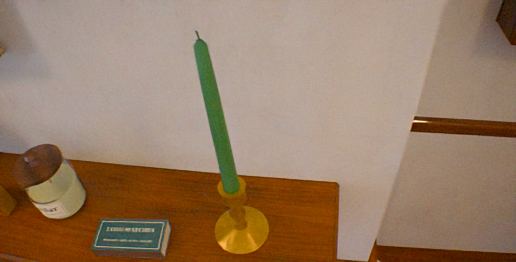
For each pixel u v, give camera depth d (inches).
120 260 22.25
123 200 25.48
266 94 20.41
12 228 24.47
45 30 19.58
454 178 51.91
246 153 24.38
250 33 17.76
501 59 36.96
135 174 27.05
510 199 53.26
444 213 58.51
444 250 66.70
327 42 17.39
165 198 25.31
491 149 46.53
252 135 23.02
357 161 23.14
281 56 18.43
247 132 22.90
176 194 25.47
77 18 18.67
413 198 56.89
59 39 19.91
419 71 17.60
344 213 27.64
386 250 69.24
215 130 16.15
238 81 20.07
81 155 28.05
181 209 24.57
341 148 22.52
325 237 22.20
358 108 20.00
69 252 22.86
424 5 15.15
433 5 15.06
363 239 30.04
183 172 26.79
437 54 38.13
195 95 21.36
